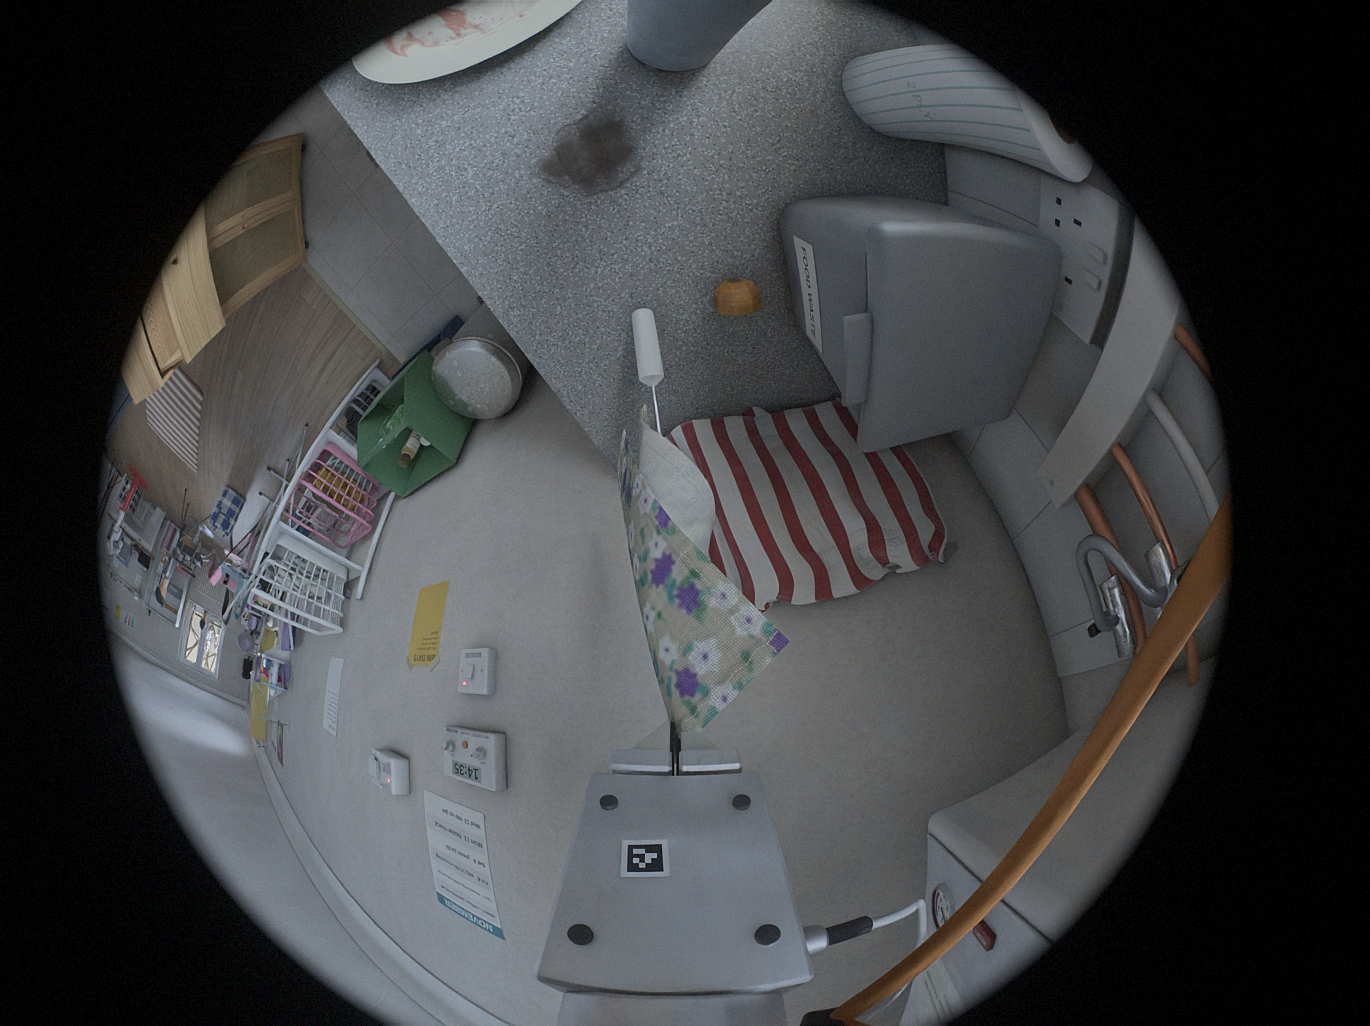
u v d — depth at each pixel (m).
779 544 0.366
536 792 0.382
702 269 0.293
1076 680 0.159
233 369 0.579
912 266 0.116
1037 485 0.231
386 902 0.272
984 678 0.254
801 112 0.120
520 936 0.235
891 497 0.341
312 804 0.513
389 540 0.943
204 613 1.519
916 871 0.169
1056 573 0.211
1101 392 0.081
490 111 0.100
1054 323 0.123
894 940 0.113
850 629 0.357
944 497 0.375
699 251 0.274
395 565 0.839
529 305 0.307
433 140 0.105
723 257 0.280
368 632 0.752
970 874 0.059
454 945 0.210
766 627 0.141
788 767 0.306
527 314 0.317
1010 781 0.113
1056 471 0.160
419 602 0.694
